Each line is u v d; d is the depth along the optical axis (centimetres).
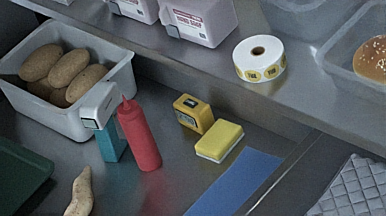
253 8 182.3
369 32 172.6
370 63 160.8
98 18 188.8
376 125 158.6
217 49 176.8
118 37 184.3
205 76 174.3
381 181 172.1
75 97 240.1
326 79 167.1
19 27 260.8
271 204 177.0
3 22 256.2
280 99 166.1
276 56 168.3
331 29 174.8
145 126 225.8
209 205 223.9
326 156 181.8
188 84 244.0
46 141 246.8
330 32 174.4
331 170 179.5
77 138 242.7
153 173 233.3
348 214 168.9
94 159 239.7
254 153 231.3
